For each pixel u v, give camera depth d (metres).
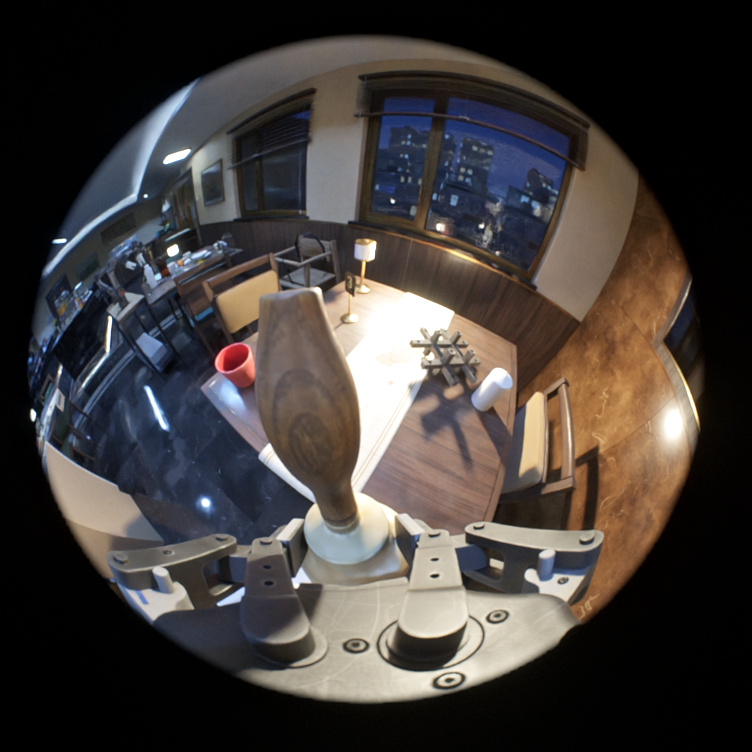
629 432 0.258
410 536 0.068
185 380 1.311
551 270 0.766
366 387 0.564
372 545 0.070
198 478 0.874
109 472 0.559
